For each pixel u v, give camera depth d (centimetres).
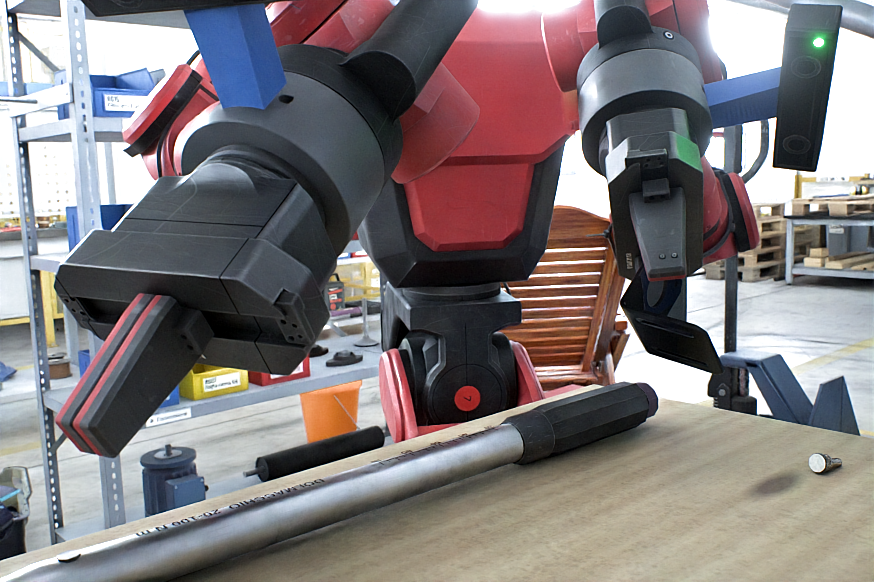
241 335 34.3
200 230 34.6
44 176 357.2
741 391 266.8
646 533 39.4
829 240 854.7
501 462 47.1
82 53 181.2
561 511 42.3
